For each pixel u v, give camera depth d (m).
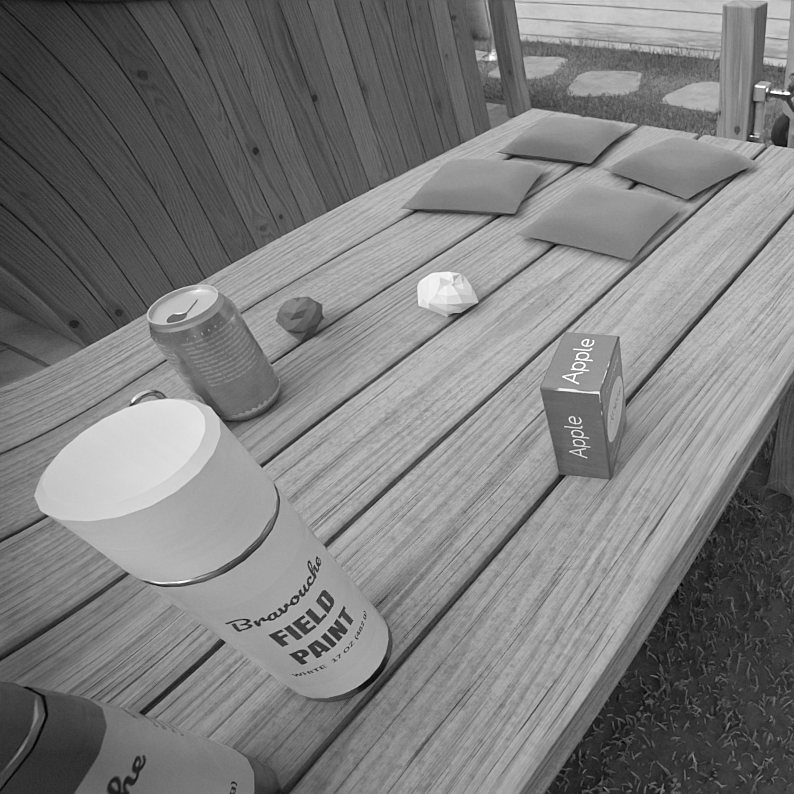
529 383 0.561
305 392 0.564
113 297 1.815
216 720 0.348
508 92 3.069
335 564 0.324
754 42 1.591
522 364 0.585
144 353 0.620
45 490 0.214
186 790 0.256
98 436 0.234
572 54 3.960
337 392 0.562
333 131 2.275
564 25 4.114
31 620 0.405
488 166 0.850
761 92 1.683
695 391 0.544
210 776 0.269
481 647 0.380
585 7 3.958
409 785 0.320
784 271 0.682
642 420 0.520
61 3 1.547
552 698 0.355
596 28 4.020
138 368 0.601
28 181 1.575
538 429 0.517
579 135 0.925
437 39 2.516
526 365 0.591
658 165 0.835
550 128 0.951
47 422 0.547
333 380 0.575
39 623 0.402
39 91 1.549
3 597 0.419
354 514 0.463
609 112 3.109
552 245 0.751
